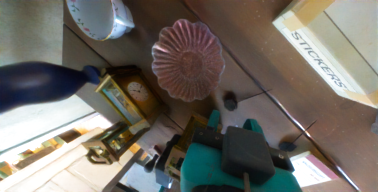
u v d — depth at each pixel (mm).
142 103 215
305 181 242
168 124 294
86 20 179
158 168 211
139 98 214
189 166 85
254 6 149
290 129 210
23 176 1102
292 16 112
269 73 179
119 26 167
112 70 183
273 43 161
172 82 235
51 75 192
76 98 777
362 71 113
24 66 175
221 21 166
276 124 213
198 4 165
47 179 1160
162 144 340
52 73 194
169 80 235
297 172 238
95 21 190
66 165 1303
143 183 754
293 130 209
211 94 223
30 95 176
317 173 225
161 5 179
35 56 444
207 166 85
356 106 166
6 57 386
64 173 1257
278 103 196
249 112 218
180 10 175
